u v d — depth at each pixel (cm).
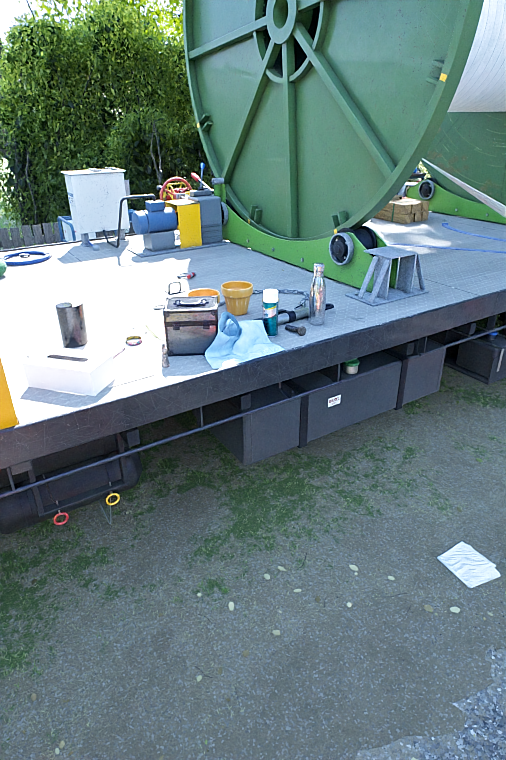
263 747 161.3
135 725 167.6
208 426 186.1
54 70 684.6
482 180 414.6
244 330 193.7
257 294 256.1
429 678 180.3
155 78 797.1
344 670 183.2
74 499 190.4
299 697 175.0
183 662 186.7
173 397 171.4
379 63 225.6
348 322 220.5
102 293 260.2
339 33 240.4
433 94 199.8
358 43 232.5
